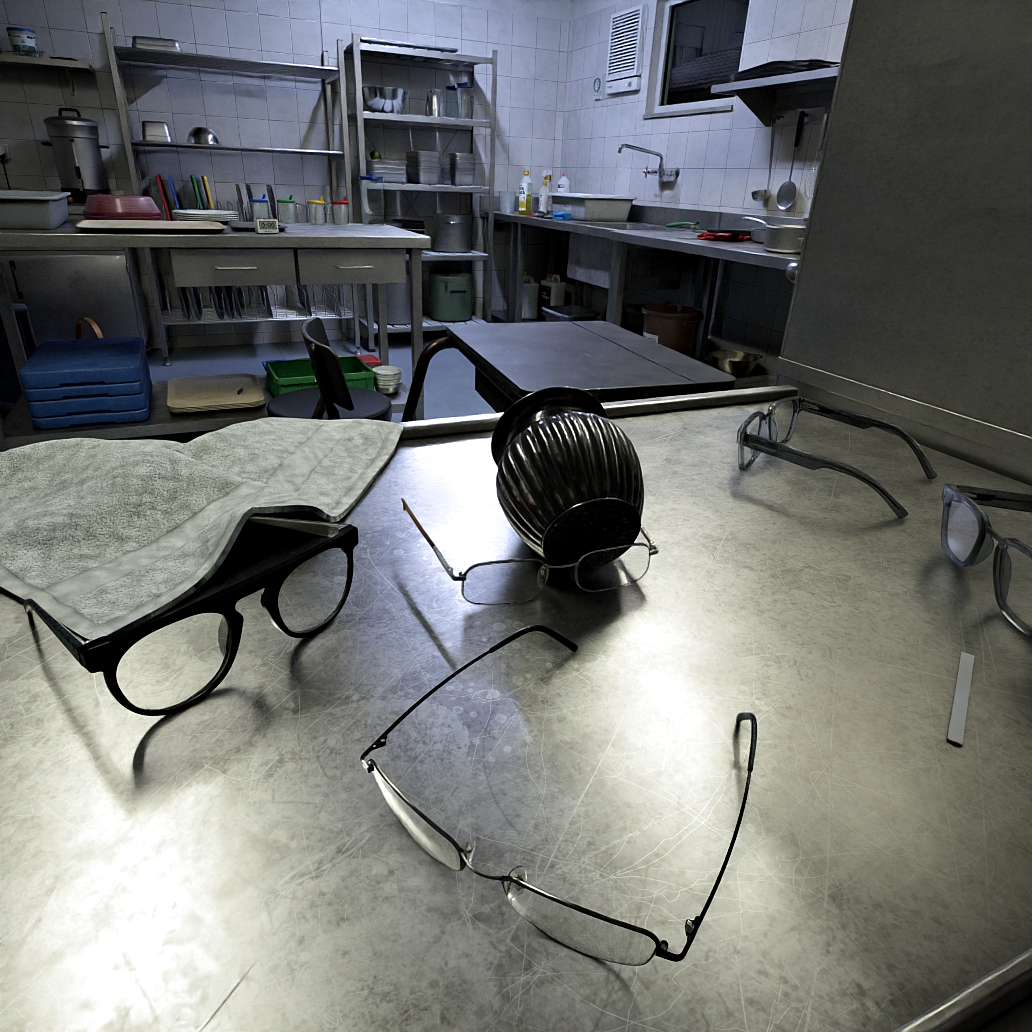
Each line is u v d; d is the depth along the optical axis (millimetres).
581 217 4190
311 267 2542
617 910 232
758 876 246
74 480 471
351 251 2575
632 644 367
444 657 351
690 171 3817
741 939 225
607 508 394
